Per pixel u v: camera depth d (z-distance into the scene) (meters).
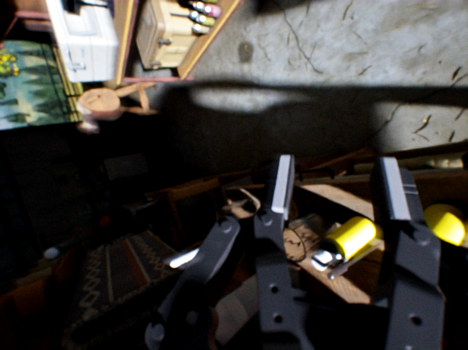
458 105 0.809
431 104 0.870
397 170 0.099
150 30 1.673
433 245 0.076
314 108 1.305
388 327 0.062
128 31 1.372
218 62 1.957
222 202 1.933
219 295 0.102
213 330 0.087
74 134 3.990
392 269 0.076
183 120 2.942
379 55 0.967
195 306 0.085
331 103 1.210
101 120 3.263
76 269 1.712
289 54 1.342
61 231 4.231
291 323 0.068
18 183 3.942
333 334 0.069
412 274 0.072
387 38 0.927
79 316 0.514
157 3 1.532
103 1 1.376
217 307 0.453
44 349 1.015
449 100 0.825
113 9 1.402
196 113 2.576
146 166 4.690
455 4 0.742
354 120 1.134
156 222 1.744
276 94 1.514
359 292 0.389
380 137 1.055
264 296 0.075
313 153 1.399
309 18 1.178
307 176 0.795
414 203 0.092
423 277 0.071
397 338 0.060
